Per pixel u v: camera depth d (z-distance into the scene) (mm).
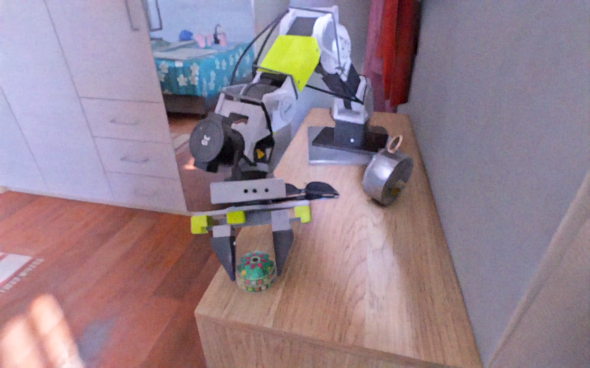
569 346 88
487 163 382
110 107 1472
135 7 1216
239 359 424
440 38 710
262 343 393
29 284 1371
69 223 1740
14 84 1530
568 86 246
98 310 1256
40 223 1740
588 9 233
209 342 420
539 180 271
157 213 1816
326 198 605
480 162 404
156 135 1493
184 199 1664
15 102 1585
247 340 397
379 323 378
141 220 1760
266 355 405
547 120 269
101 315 1237
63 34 1340
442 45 684
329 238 511
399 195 620
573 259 79
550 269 106
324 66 560
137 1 1203
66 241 1611
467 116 473
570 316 84
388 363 357
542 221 261
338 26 512
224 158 387
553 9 278
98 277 1404
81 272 1430
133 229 1692
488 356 328
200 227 423
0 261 1484
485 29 437
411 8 968
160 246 1577
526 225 284
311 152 766
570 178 232
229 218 418
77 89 1463
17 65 1471
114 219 1769
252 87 450
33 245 1587
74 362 1078
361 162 724
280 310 394
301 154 782
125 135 1534
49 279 1395
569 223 97
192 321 1212
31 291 1338
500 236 330
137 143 1542
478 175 406
